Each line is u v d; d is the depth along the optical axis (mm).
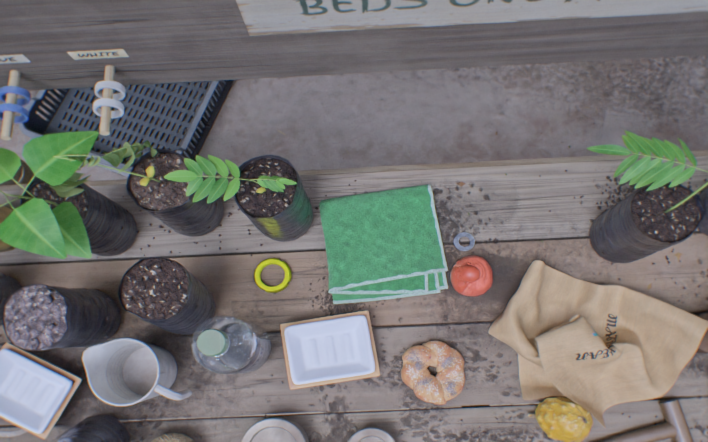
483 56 684
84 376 1020
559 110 1722
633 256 950
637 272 1026
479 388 1001
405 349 1014
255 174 885
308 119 1737
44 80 695
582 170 1057
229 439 998
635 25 633
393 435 993
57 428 1008
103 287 1045
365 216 1034
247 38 625
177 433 971
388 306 1027
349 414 1000
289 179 882
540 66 1744
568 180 1055
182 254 1051
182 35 615
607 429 986
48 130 1738
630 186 1049
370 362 964
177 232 1057
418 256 1022
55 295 855
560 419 923
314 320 988
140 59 658
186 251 1051
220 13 580
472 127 1720
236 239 1053
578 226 1041
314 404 1003
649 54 696
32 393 994
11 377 1000
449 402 998
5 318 855
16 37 605
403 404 999
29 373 1000
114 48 633
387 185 1061
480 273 946
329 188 1063
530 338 996
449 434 989
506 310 976
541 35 645
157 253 1052
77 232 800
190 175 788
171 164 891
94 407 1011
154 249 1053
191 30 606
